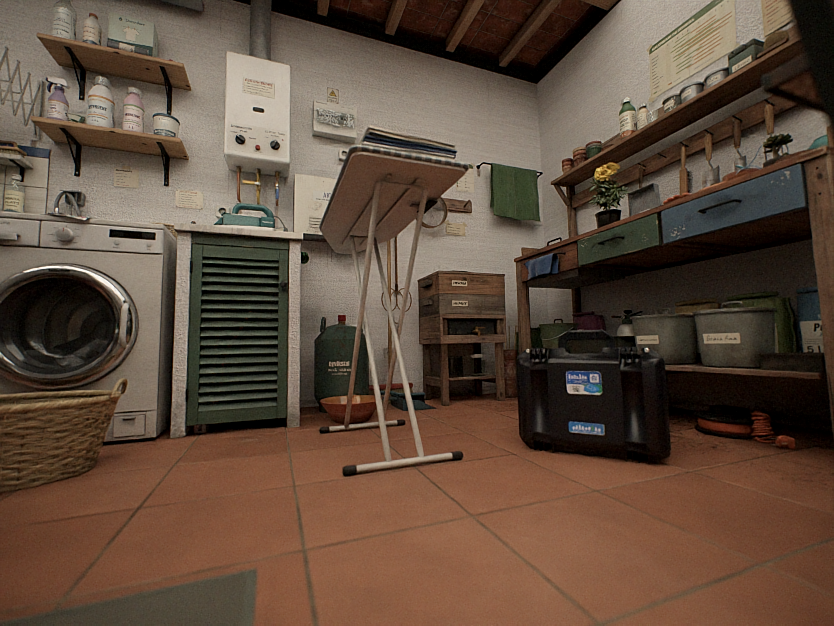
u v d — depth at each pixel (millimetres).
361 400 1930
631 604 513
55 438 1023
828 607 500
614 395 1121
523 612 502
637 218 1609
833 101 301
